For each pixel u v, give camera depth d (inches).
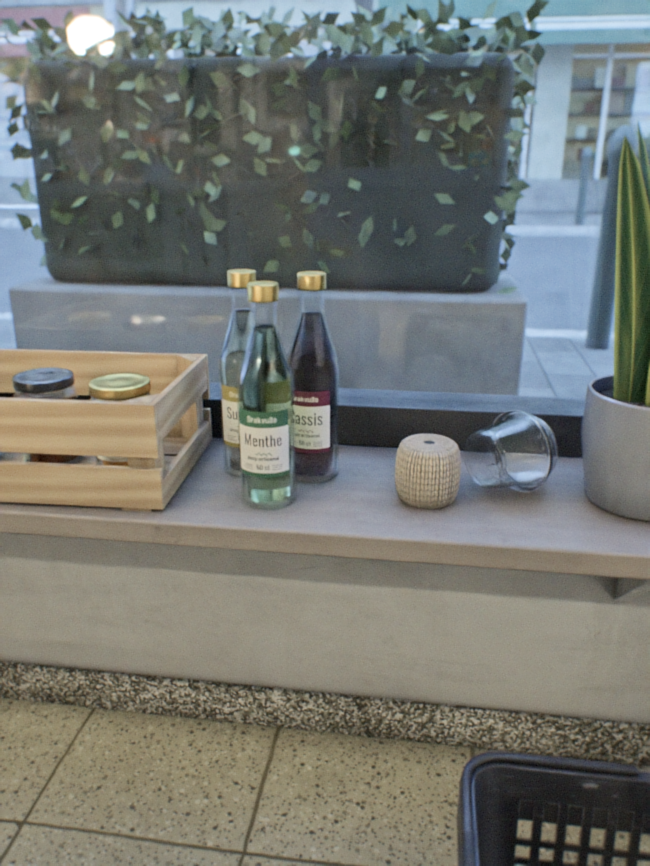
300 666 43.56
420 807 39.44
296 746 43.52
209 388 39.92
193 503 33.96
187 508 33.48
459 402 40.42
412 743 43.74
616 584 38.82
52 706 46.67
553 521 32.30
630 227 29.84
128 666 45.40
